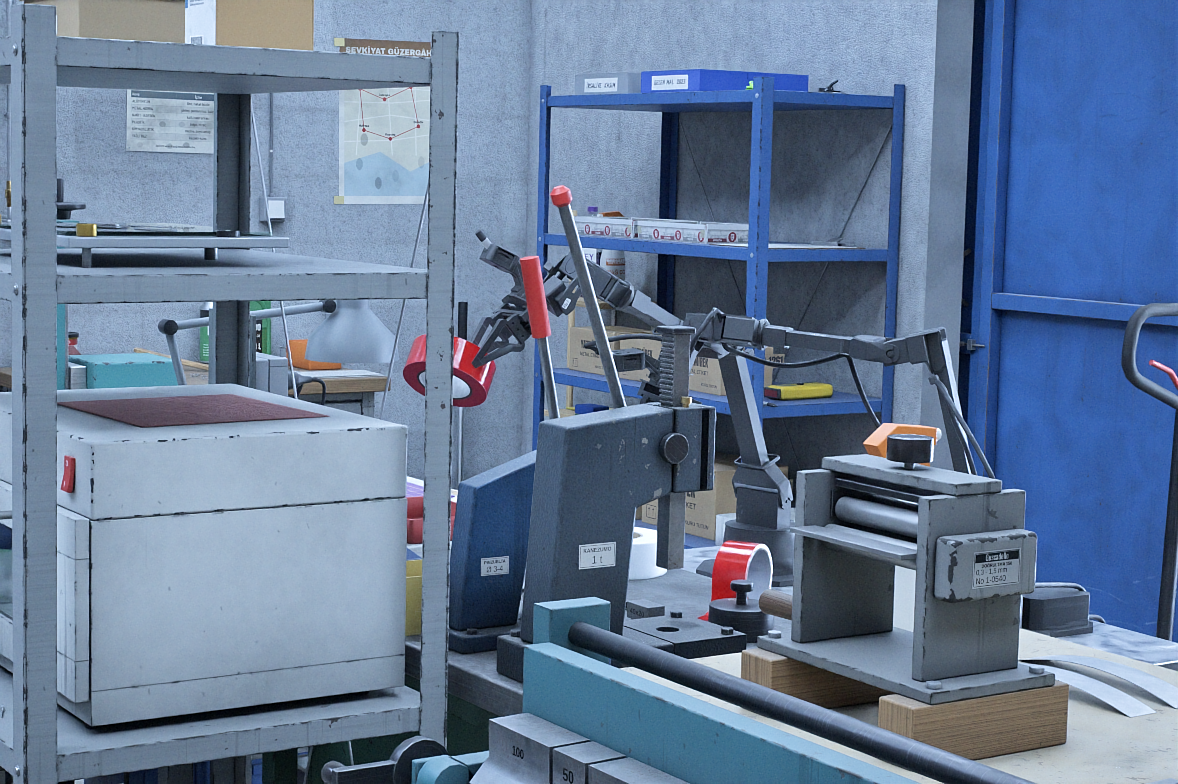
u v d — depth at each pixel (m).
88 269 2.238
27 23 2.078
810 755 1.511
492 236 6.679
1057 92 5.041
